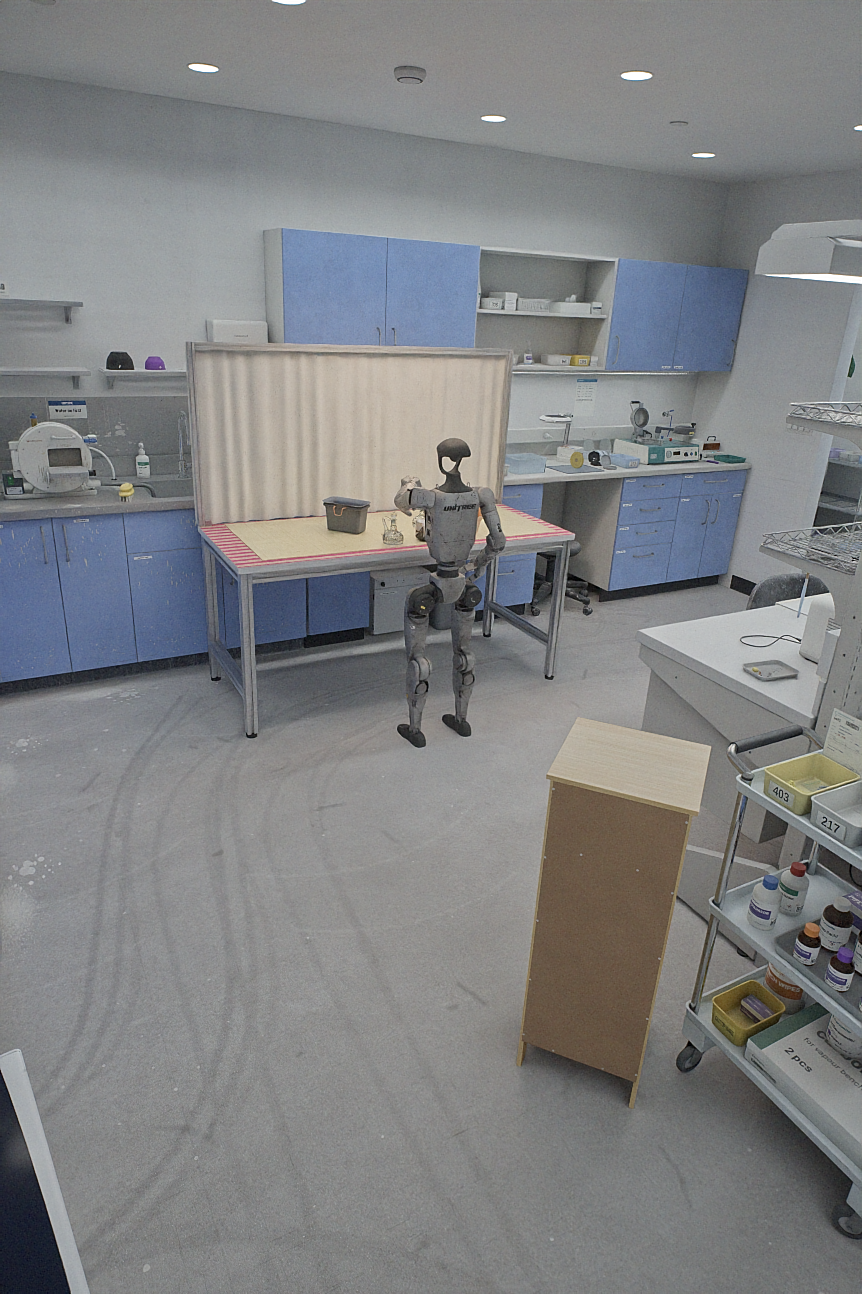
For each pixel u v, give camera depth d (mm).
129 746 3477
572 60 2916
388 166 4336
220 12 2600
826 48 2657
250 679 3491
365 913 2594
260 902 2619
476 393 4272
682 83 3135
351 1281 1618
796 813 1717
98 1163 1814
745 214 5345
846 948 1707
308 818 3054
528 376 5210
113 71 3367
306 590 4371
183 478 4267
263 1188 1779
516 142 4398
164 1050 2092
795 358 5177
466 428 4328
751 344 5450
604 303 5008
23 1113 1411
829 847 1611
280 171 4097
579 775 1769
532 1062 2109
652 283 5034
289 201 4167
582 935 1877
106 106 3664
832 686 2086
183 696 3931
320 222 4275
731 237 5466
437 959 2426
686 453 5408
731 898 1976
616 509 5211
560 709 3986
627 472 5065
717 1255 1695
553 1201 1782
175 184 3901
